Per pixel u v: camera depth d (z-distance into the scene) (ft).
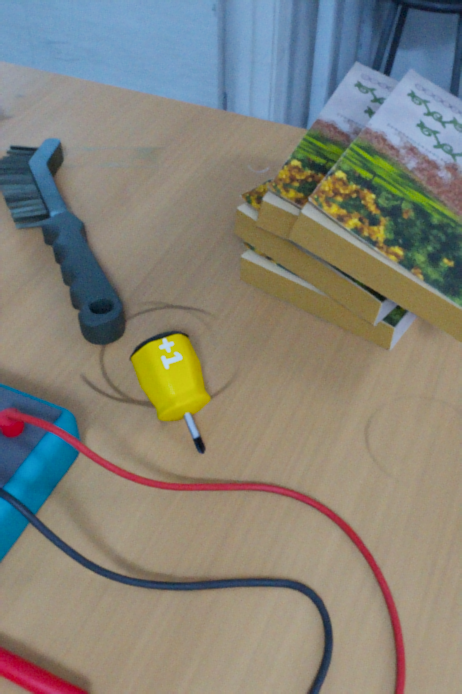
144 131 1.970
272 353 1.391
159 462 1.212
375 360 1.382
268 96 6.230
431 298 1.174
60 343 1.403
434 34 7.373
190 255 1.597
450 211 1.285
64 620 1.020
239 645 0.999
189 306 1.481
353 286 1.332
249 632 1.012
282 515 1.144
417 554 1.099
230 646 0.998
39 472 1.089
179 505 1.155
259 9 5.751
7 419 1.088
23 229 1.657
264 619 1.026
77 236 1.539
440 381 1.346
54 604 1.037
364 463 1.216
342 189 1.213
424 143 1.376
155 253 1.600
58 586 1.056
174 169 1.838
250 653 0.991
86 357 1.378
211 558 1.091
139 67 6.393
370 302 1.325
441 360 1.384
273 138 1.952
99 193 1.760
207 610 1.034
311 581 1.067
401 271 1.172
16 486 1.052
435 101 1.475
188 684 0.961
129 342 1.407
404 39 7.533
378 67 6.372
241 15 5.805
